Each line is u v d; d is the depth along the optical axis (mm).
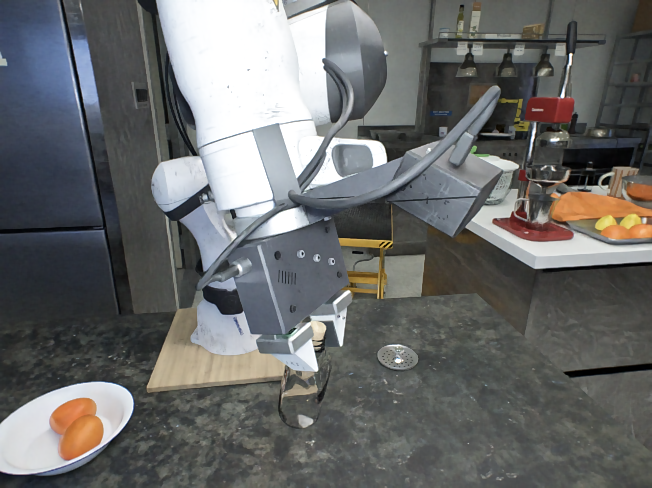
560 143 1218
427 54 3578
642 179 1690
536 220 1314
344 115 321
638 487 604
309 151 292
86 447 608
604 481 610
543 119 1261
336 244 366
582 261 1191
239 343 858
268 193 285
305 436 676
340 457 638
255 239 305
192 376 795
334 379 809
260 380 796
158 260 1825
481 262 1492
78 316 1396
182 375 798
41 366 845
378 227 2120
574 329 1308
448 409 737
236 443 662
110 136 1281
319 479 602
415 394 772
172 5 270
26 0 1101
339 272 362
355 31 351
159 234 1872
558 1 3649
